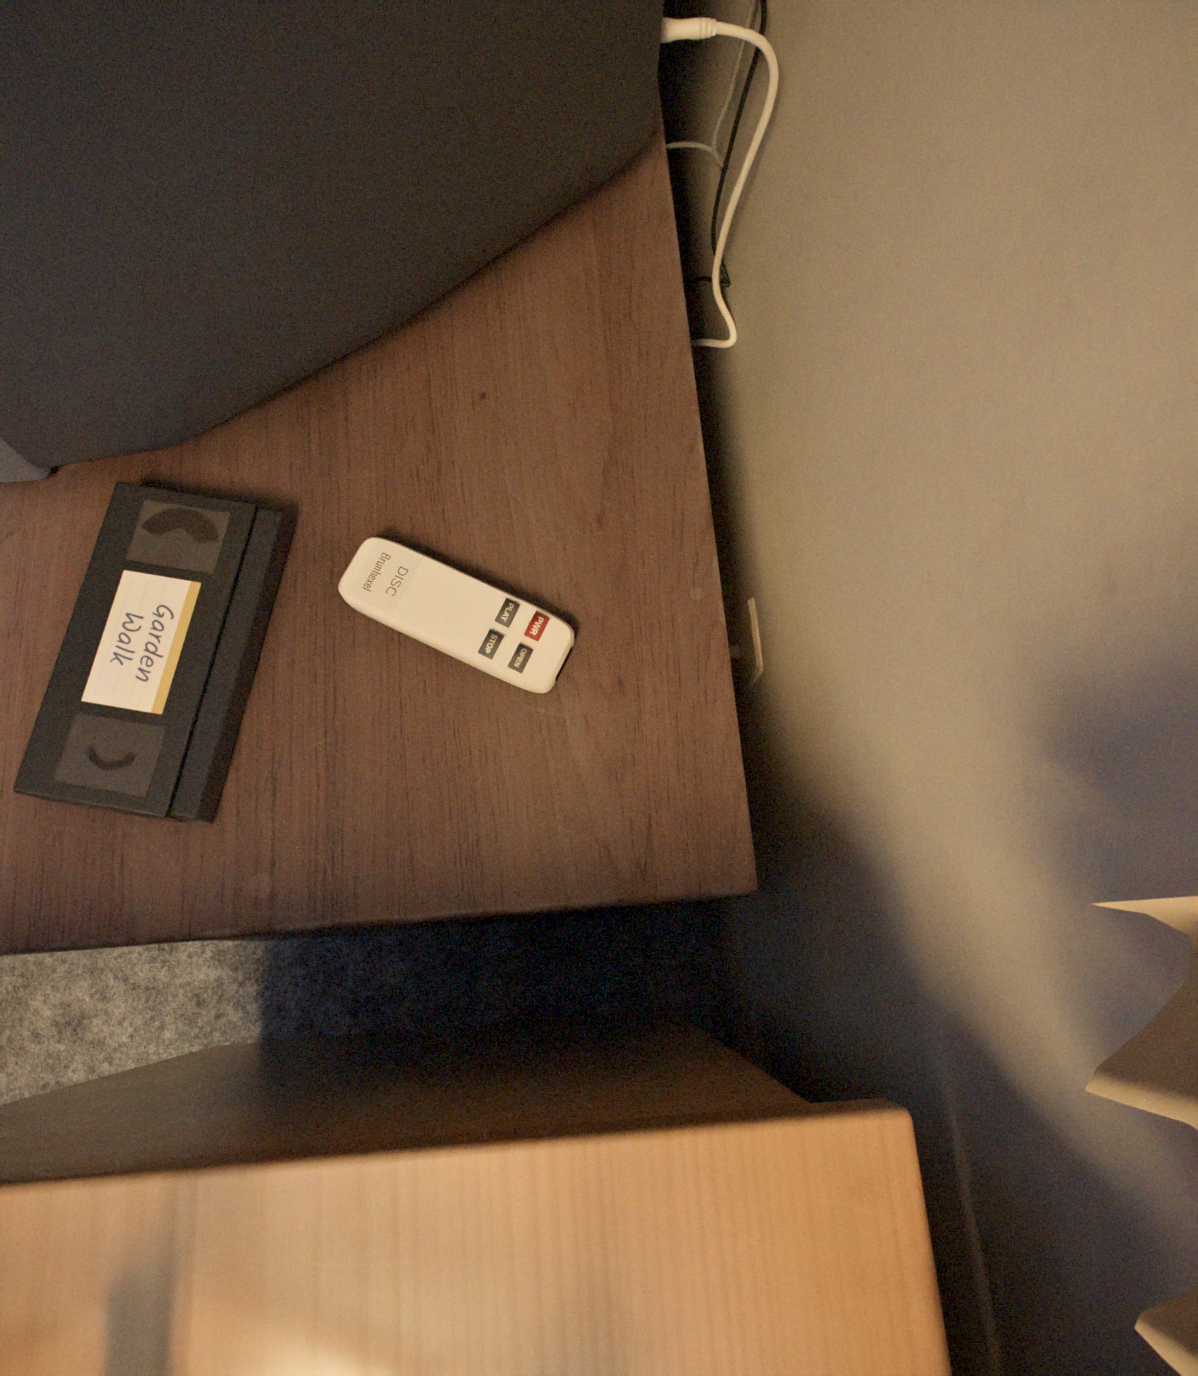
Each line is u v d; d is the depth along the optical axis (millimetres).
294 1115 451
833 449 556
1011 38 323
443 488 567
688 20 539
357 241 475
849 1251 290
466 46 425
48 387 478
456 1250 290
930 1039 468
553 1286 288
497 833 510
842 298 520
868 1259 290
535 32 446
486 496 565
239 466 571
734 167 763
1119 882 296
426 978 1062
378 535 558
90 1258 290
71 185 378
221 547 529
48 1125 483
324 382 587
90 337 449
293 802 514
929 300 406
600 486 567
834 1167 297
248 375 522
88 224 397
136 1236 292
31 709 529
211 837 509
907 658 462
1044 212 311
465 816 512
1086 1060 323
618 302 603
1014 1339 396
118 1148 400
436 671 535
